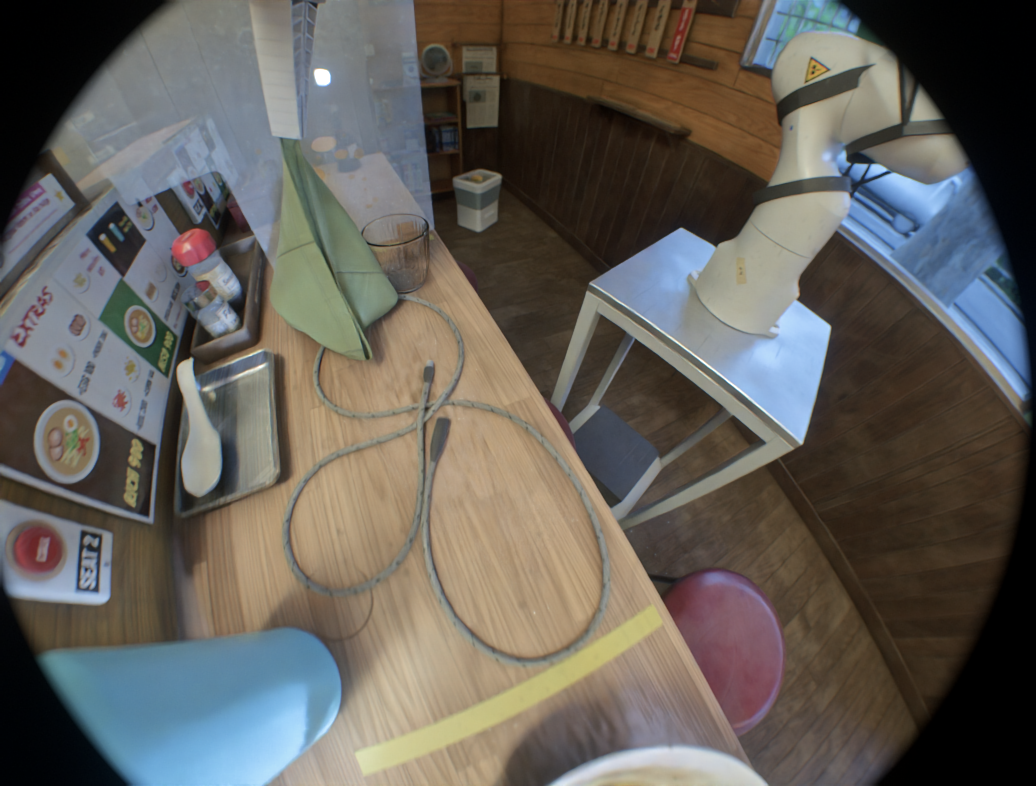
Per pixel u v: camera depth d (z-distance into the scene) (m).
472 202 1.947
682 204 1.199
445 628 0.208
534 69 1.567
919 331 0.578
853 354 0.788
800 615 0.919
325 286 0.269
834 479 0.956
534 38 1.420
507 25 1.540
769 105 0.696
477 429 0.297
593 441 1.019
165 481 0.232
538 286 1.813
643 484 1.051
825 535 1.025
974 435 0.484
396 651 0.197
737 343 0.412
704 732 0.167
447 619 0.212
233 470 0.257
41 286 0.127
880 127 0.165
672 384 1.482
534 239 2.106
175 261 0.316
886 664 0.765
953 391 0.524
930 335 0.552
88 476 0.148
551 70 1.456
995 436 0.430
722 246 0.409
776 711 0.743
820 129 0.219
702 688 0.185
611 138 1.364
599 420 1.061
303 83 0.156
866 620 0.862
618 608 0.220
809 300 0.875
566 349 1.557
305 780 0.140
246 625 0.192
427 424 0.297
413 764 0.156
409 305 0.382
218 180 0.478
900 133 0.148
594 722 0.176
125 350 0.212
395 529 0.245
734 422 1.368
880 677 0.743
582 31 1.110
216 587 0.203
